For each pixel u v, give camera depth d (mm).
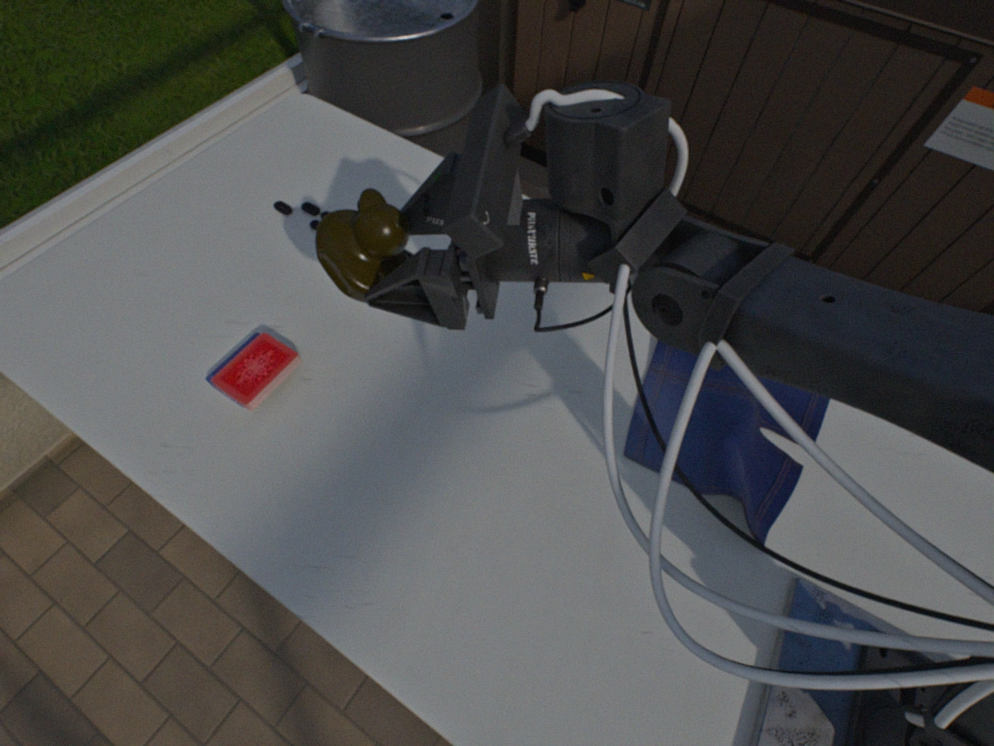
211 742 1054
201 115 1310
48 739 1046
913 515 595
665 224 326
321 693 1105
